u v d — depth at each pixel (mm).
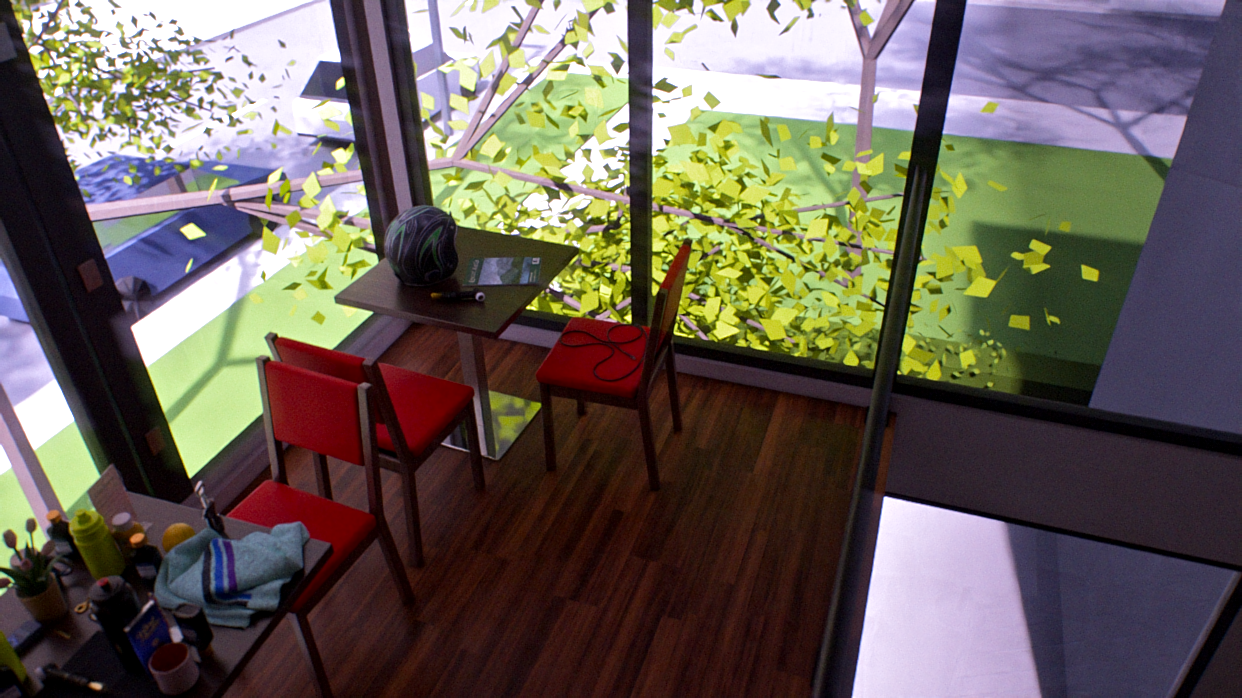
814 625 2868
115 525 2066
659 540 3195
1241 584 3687
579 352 3351
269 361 2633
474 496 3403
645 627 2875
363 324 4196
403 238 3157
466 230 3662
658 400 3891
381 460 2960
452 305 3159
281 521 2627
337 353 2660
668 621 2893
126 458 2913
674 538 3202
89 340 2707
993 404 3636
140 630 1810
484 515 3316
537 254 3473
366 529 2623
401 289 3262
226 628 1987
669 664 2755
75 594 2073
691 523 3263
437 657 2790
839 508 3313
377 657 2792
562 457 3585
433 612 2939
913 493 3986
